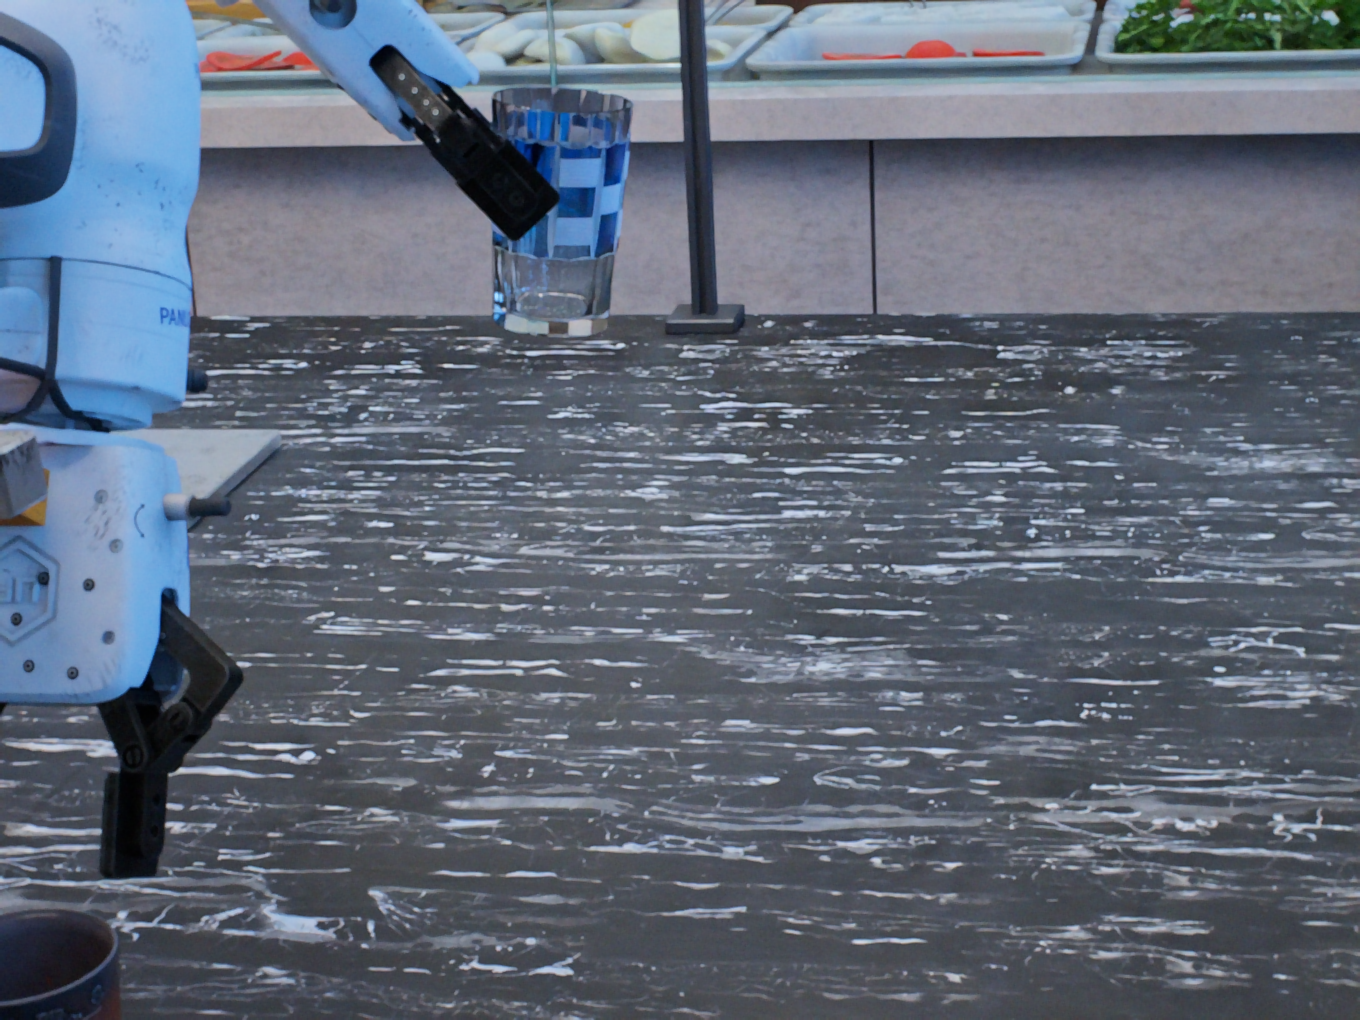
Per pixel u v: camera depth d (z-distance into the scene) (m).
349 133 2.301
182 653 0.911
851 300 2.309
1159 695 1.263
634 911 1.065
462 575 1.490
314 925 1.067
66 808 1.195
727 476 1.653
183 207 0.955
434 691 1.315
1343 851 1.087
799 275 2.311
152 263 0.929
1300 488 1.571
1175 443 1.675
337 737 1.262
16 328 0.904
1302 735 1.207
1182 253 2.232
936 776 1.182
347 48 1.055
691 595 1.437
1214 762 1.182
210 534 1.588
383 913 1.075
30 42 0.894
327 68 1.062
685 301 2.342
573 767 1.212
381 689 1.322
